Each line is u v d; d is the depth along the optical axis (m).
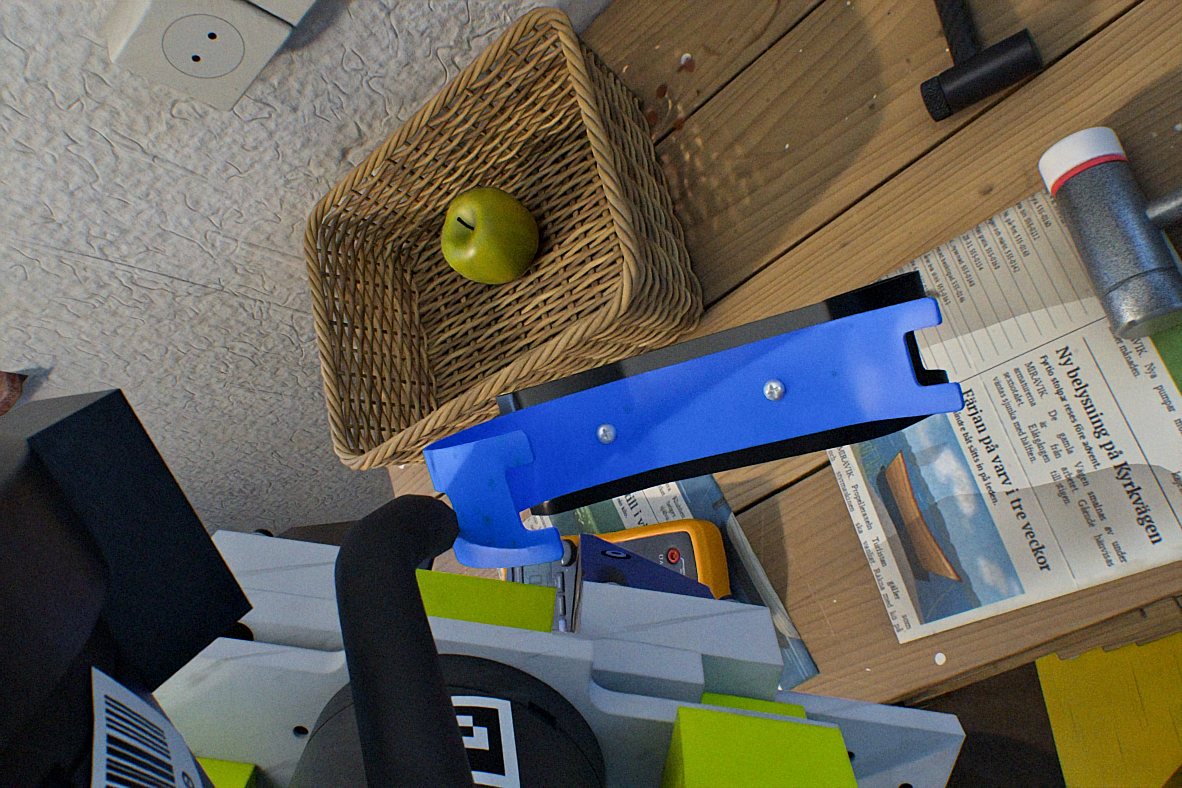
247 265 0.857
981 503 0.492
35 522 0.057
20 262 0.767
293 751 0.174
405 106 0.748
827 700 0.193
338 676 0.166
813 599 0.545
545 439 0.340
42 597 0.055
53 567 0.057
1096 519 0.457
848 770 0.156
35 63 0.616
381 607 0.074
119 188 0.731
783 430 0.316
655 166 0.640
